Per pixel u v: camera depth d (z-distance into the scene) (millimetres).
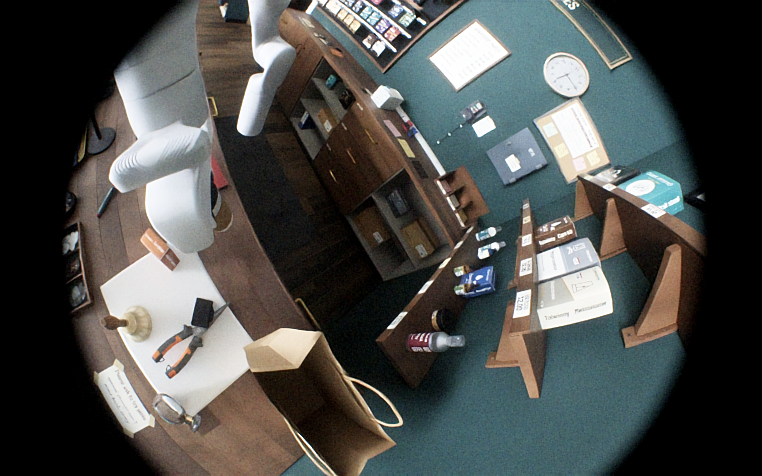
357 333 1019
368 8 984
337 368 260
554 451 134
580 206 640
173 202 104
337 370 264
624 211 279
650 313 140
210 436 228
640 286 225
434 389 414
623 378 140
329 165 1624
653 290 139
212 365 310
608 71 462
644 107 398
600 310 233
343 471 202
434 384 431
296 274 1443
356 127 1313
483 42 849
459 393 362
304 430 335
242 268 435
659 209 148
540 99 856
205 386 278
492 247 883
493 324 515
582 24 380
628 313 215
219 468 194
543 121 905
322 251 1651
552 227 529
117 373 136
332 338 1133
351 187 1580
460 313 677
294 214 1578
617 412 108
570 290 293
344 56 1306
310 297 1455
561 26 487
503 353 354
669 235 117
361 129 1298
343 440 266
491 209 1389
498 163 1164
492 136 1164
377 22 1107
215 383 297
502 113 1050
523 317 242
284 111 1758
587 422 135
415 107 1376
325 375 320
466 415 298
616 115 572
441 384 418
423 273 1400
